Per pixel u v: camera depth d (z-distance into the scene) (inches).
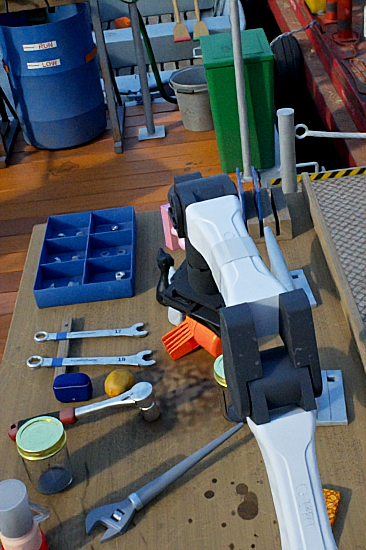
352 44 196.49
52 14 168.08
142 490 45.84
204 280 42.16
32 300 64.97
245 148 142.44
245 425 50.55
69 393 53.55
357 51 194.49
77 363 56.52
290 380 32.49
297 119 214.36
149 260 67.94
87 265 66.40
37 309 63.83
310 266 64.41
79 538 44.77
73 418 50.94
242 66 134.60
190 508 45.62
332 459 47.41
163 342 57.19
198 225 36.48
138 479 47.86
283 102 208.32
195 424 51.13
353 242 124.03
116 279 65.82
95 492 47.41
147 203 142.83
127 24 292.55
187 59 273.72
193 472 47.82
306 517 33.02
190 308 43.49
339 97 182.28
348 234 126.10
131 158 159.12
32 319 62.77
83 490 47.65
